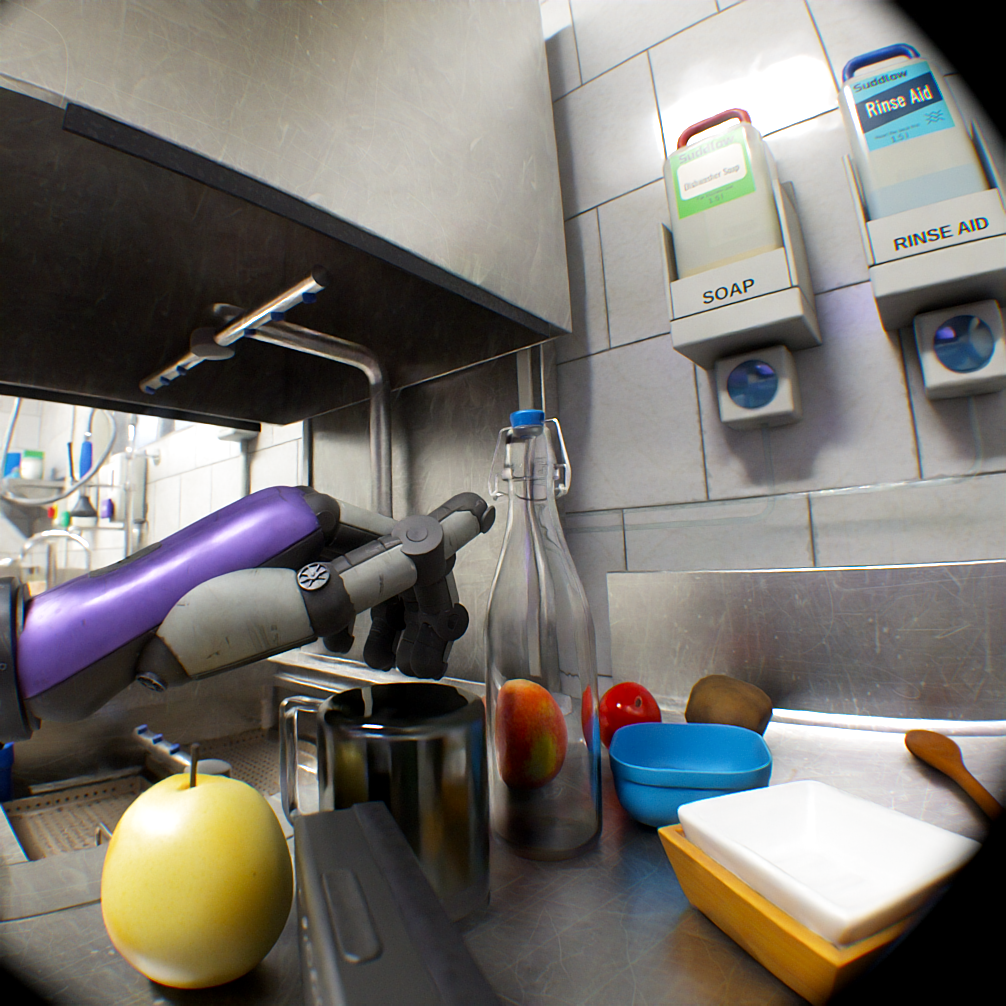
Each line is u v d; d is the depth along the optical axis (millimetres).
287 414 1129
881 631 476
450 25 587
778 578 543
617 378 706
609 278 724
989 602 418
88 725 773
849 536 520
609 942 229
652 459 667
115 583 271
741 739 378
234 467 1392
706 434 626
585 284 748
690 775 311
